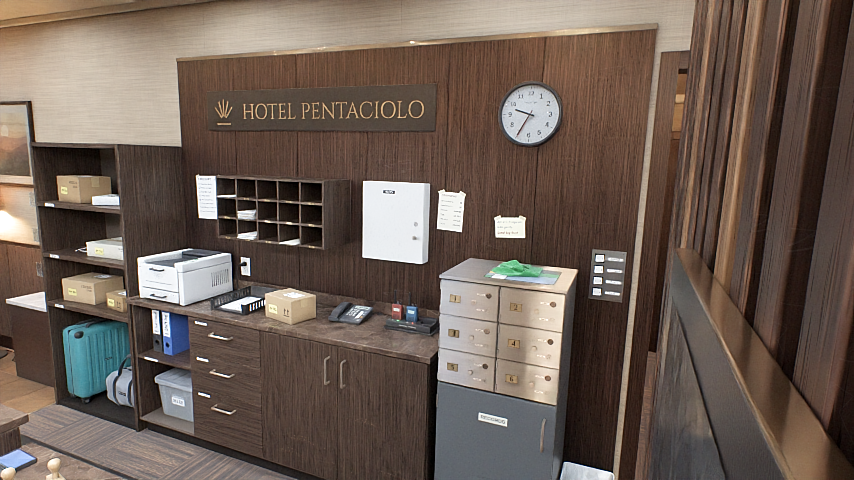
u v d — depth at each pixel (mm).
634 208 2214
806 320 143
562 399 2224
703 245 370
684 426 239
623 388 2363
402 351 2272
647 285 2249
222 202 2860
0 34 3838
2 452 1589
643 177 2200
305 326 2570
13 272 4213
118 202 3078
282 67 2842
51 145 3080
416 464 2324
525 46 2300
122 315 3084
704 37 489
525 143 2319
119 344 3545
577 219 2317
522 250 2441
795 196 166
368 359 2348
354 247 2823
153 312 3058
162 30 3186
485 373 2141
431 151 2556
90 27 3440
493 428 2163
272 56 2859
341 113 2723
